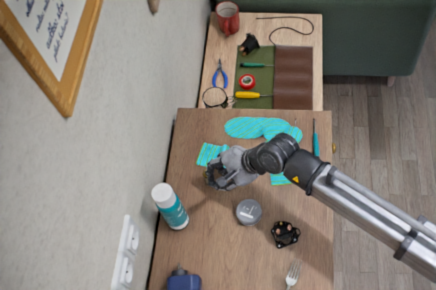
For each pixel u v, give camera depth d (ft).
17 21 1.955
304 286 3.718
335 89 7.777
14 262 2.018
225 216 3.974
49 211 2.290
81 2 2.516
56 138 2.339
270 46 5.799
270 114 4.436
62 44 2.322
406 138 7.370
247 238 3.889
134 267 3.528
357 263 6.471
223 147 4.198
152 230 3.951
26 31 2.017
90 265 2.765
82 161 2.627
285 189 4.091
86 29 2.582
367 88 7.793
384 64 7.022
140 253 3.657
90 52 2.698
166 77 4.265
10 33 1.876
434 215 6.798
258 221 3.934
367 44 6.644
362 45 6.665
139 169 3.584
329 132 4.354
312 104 5.420
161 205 3.456
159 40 4.027
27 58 1.996
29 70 2.063
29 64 2.027
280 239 3.738
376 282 6.357
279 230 3.690
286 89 5.494
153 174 3.940
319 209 4.010
